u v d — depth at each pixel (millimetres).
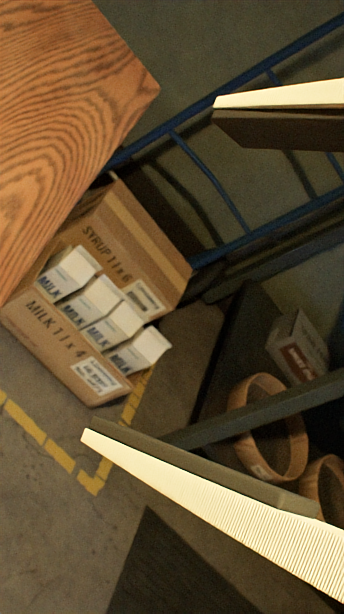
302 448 1968
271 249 2181
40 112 478
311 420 2154
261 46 1829
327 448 2167
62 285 1585
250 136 107
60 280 1577
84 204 1857
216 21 1819
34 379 1640
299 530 74
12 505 1459
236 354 1972
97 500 1644
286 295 2263
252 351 2041
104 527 1627
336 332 2296
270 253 2190
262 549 76
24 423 1568
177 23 1848
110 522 1647
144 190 2164
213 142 2026
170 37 1876
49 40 518
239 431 1643
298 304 2271
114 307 1631
